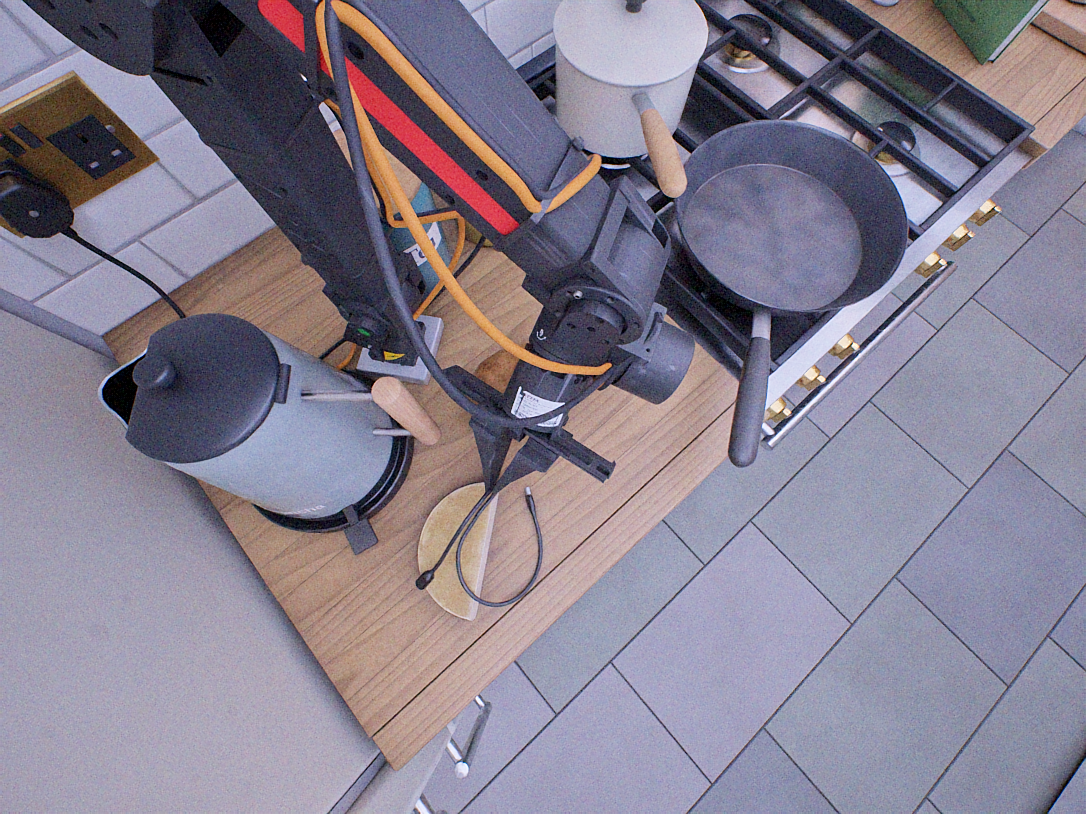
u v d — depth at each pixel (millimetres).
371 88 178
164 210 494
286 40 170
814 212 572
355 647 457
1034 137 649
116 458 440
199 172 490
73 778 232
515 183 187
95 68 381
